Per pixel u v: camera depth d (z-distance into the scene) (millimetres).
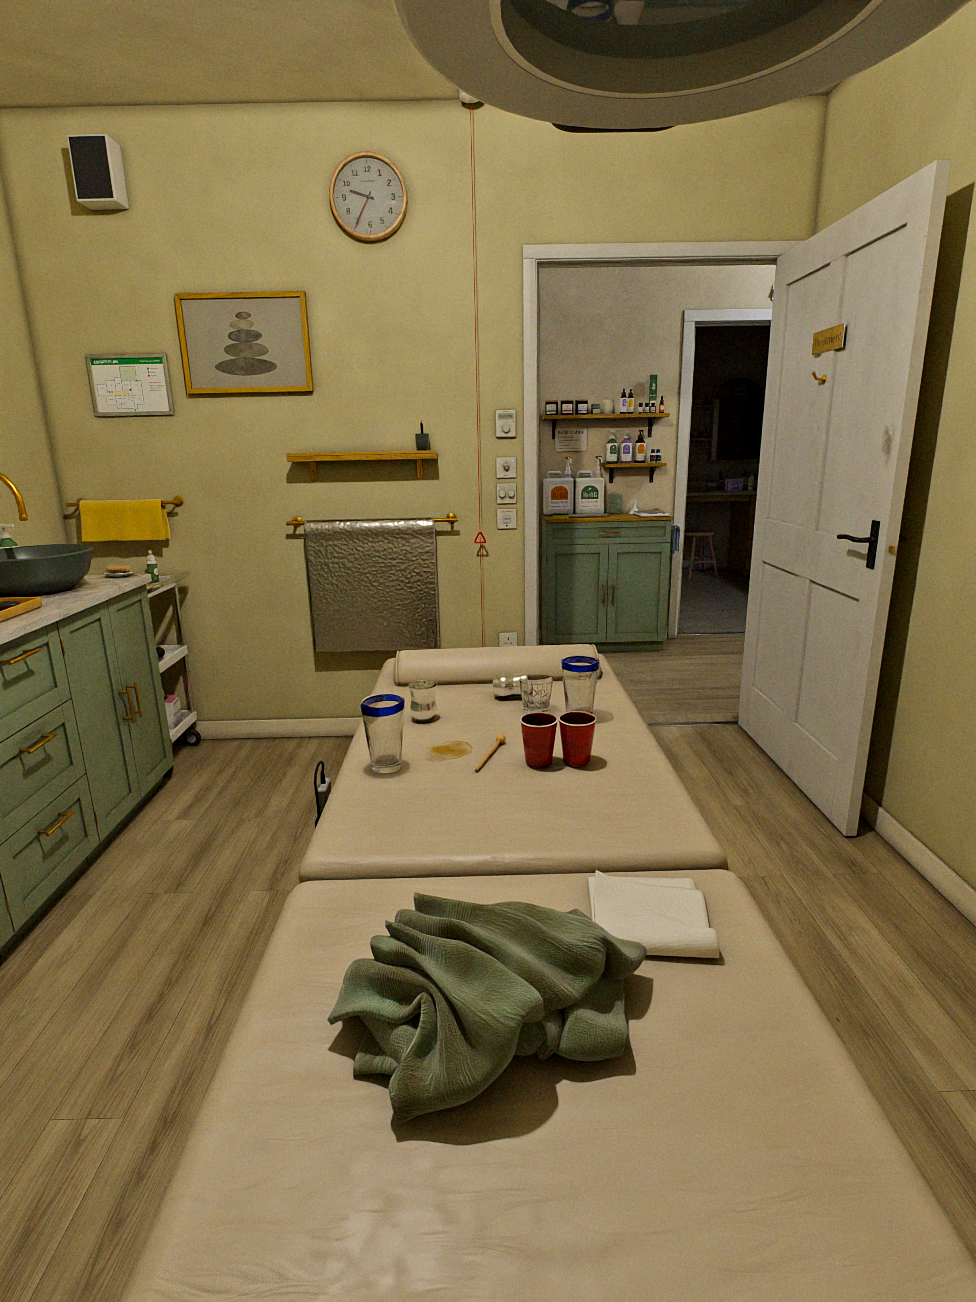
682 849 1150
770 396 2910
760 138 2696
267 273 2796
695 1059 755
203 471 3003
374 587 3062
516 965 763
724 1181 629
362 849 1165
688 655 4485
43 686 2043
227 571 3124
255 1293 551
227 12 2081
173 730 3029
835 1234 584
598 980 824
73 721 2177
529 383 2915
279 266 2789
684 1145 662
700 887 1047
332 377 2908
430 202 2737
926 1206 605
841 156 2573
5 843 1851
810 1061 749
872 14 237
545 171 2714
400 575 3049
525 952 794
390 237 2768
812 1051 761
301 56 2326
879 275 2132
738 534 7146
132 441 2963
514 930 818
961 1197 1252
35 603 2086
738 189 2743
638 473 4570
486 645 3240
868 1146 657
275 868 2291
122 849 2417
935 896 2081
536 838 1187
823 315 2480
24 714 1943
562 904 1015
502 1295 547
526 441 2979
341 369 2900
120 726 2461
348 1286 555
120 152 2661
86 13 2067
